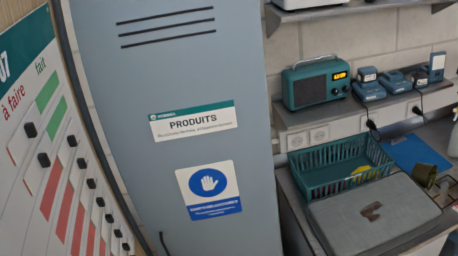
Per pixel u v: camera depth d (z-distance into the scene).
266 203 0.924
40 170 0.364
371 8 1.109
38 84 0.429
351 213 1.085
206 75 0.735
